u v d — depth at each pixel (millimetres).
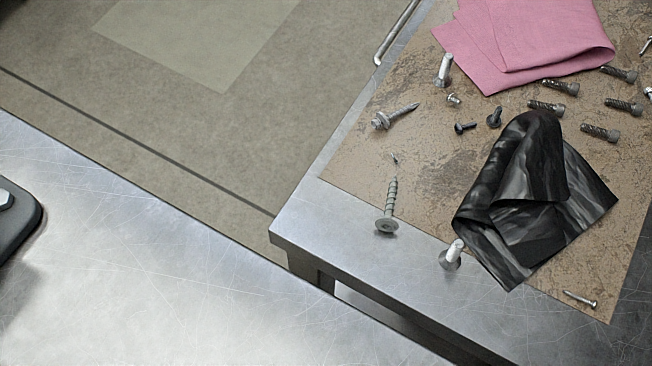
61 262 454
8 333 427
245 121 1599
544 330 432
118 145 1559
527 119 483
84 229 468
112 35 1744
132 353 421
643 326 433
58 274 450
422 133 513
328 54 1714
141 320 433
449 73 546
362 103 529
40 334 427
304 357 421
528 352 424
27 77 1667
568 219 471
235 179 1513
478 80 533
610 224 473
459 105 528
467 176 493
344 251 461
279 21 1774
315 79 1670
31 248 460
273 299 442
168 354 421
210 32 1751
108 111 1612
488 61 547
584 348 426
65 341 425
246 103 1628
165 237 465
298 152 1553
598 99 533
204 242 463
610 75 547
